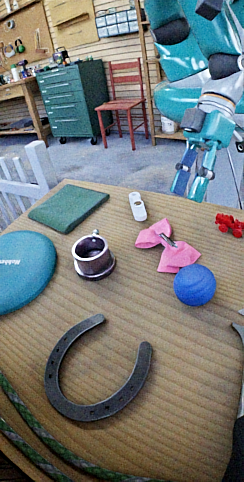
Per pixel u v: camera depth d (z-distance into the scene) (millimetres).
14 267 421
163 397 251
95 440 223
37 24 2267
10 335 343
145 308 348
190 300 309
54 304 377
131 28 1829
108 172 2111
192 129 346
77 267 413
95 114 2467
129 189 596
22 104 3324
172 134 2284
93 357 303
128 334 322
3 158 793
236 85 319
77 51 2368
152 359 289
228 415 220
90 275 396
